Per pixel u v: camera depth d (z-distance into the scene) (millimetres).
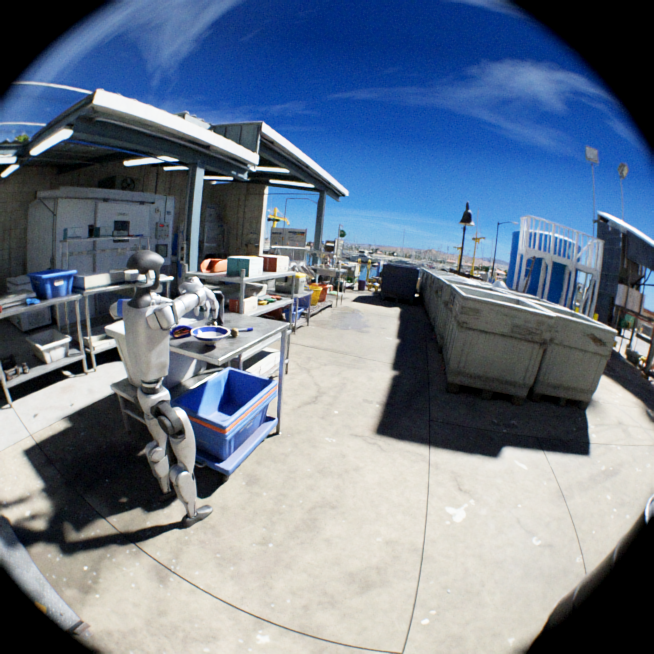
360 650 625
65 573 633
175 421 1031
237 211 9404
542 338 2404
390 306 7814
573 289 6375
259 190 8949
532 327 2430
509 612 637
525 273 7067
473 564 1003
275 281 4631
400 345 4523
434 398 2855
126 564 857
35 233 3685
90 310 4326
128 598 683
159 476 1268
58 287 2055
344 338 4613
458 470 1772
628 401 2590
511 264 7754
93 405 2021
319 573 1036
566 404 2687
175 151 2537
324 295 6499
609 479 1289
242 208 9314
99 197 3833
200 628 660
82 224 3758
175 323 934
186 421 1075
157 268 940
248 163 3630
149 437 1827
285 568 1051
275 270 2627
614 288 5522
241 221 9443
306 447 1999
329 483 1661
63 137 1556
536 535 1071
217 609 776
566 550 864
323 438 2121
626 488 1085
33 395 1870
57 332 2374
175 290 6536
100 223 4043
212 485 1523
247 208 9252
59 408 1836
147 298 951
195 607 758
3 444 1176
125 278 2915
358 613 819
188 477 1139
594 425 2142
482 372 2763
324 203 7012
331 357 3772
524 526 1170
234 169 3575
